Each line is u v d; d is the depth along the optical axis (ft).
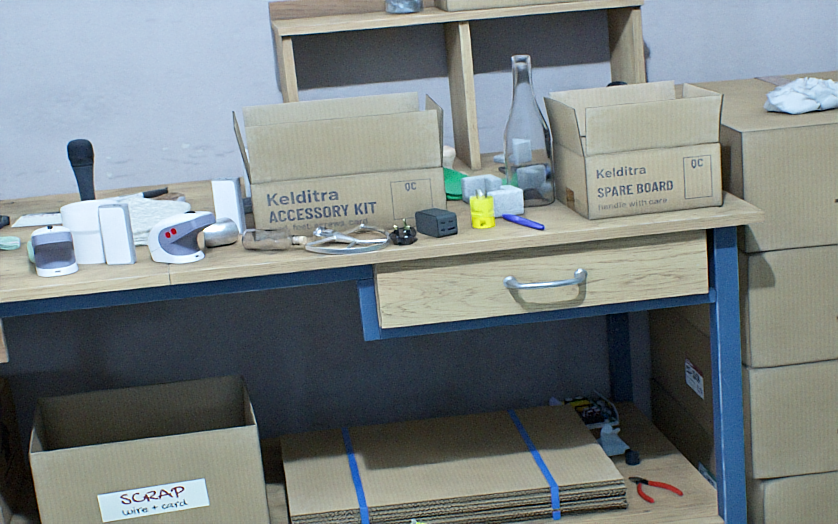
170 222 7.845
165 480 8.526
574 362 11.028
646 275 8.193
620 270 8.163
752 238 8.634
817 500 9.167
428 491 8.987
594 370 11.069
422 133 8.168
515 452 9.498
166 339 10.528
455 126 10.246
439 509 8.879
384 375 10.840
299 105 8.827
